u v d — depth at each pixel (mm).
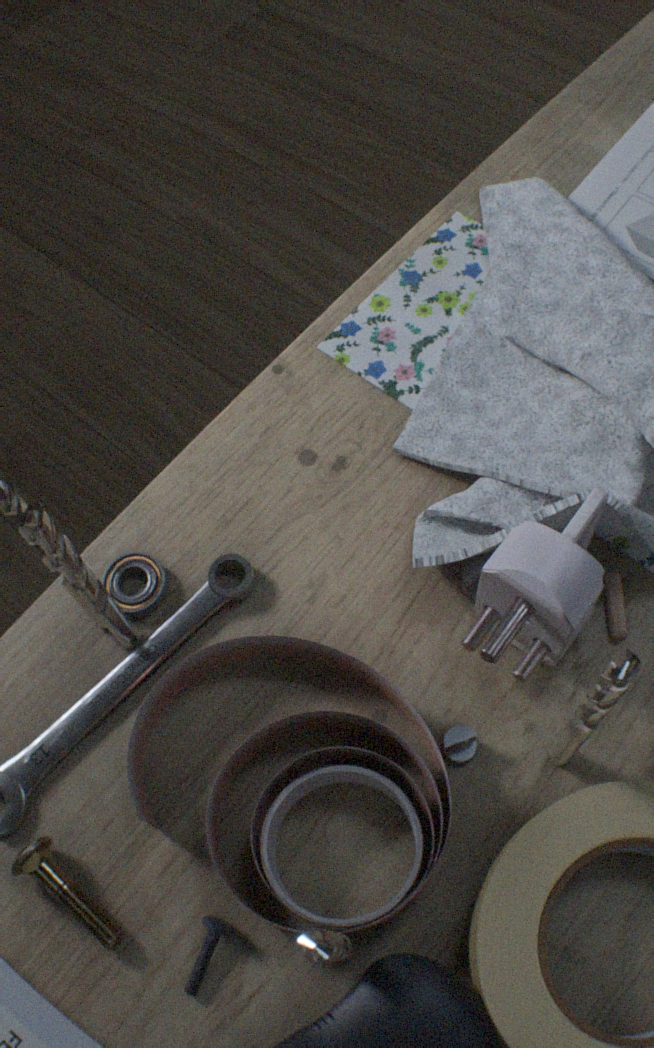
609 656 403
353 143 1603
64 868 380
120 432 1370
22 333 1471
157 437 1361
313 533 440
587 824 349
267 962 359
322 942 249
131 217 1565
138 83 1734
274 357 1407
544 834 348
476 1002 322
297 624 421
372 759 379
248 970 358
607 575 413
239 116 1660
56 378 1424
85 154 1651
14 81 1782
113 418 1382
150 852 381
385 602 423
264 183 1574
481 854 371
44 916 372
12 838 387
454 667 407
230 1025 348
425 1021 312
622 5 1755
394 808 383
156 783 394
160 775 396
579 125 549
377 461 454
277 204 1549
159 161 1623
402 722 398
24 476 1351
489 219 510
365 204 1533
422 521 428
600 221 512
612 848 345
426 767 366
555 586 351
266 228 1526
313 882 372
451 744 380
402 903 351
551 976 324
